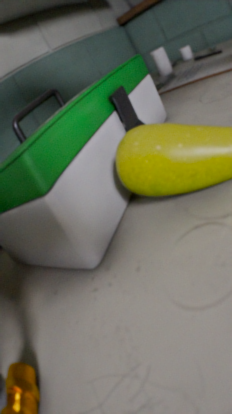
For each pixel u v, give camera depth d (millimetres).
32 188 192
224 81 415
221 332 113
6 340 223
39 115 618
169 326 140
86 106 243
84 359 156
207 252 164
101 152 254
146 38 1037
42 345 190
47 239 236
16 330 227
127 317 166
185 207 219
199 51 905
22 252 302
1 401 91
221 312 123
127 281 195
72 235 211
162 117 416
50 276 272
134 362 133
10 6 452
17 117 321
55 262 262
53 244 236
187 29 902
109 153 265
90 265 227
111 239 251
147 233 226
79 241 215
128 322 162
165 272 177
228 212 178
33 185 188
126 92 300
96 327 175
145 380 119
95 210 234
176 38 964
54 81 670
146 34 1023
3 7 430
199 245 175
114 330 163
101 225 238
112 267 220
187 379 105
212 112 337
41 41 632
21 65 572
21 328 226
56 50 687
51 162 196
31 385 135
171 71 815
